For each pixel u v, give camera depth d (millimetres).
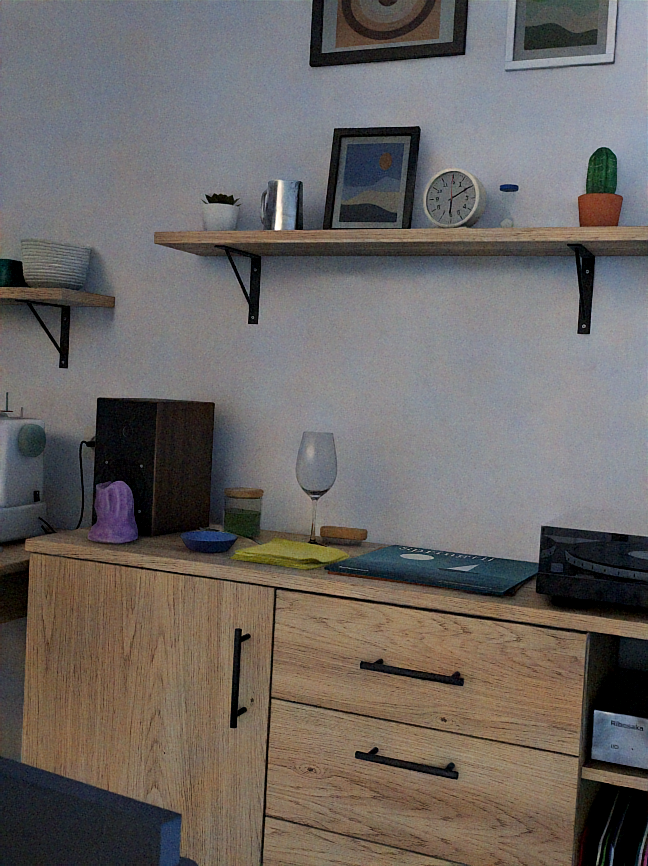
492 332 2027
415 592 1608
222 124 2261
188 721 1782
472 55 2032
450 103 2052
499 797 1562
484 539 2042
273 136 2211
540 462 1994
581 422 1961
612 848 1536
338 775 1670
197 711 1775
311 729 1688
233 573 1738
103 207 2392
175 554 1827
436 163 2066
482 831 1574
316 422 2184
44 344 2469
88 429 2406
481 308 2035
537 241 1792
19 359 2500
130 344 2370
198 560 1780
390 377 2115
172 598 1790
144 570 1813
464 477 2056
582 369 1958
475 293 2039
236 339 2258
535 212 1988
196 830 1780
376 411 2129
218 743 1759
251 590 1727
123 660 1834
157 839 558
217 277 2274
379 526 2131
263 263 2227
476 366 2041
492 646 1562
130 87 2355
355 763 1657
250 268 2240
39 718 1913
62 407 2451
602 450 1946
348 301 2149
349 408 2153
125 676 1833
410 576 1685
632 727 1519
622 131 1920
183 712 1786
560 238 1773
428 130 2071
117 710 1842
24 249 2274
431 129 2069
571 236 1765
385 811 1638
